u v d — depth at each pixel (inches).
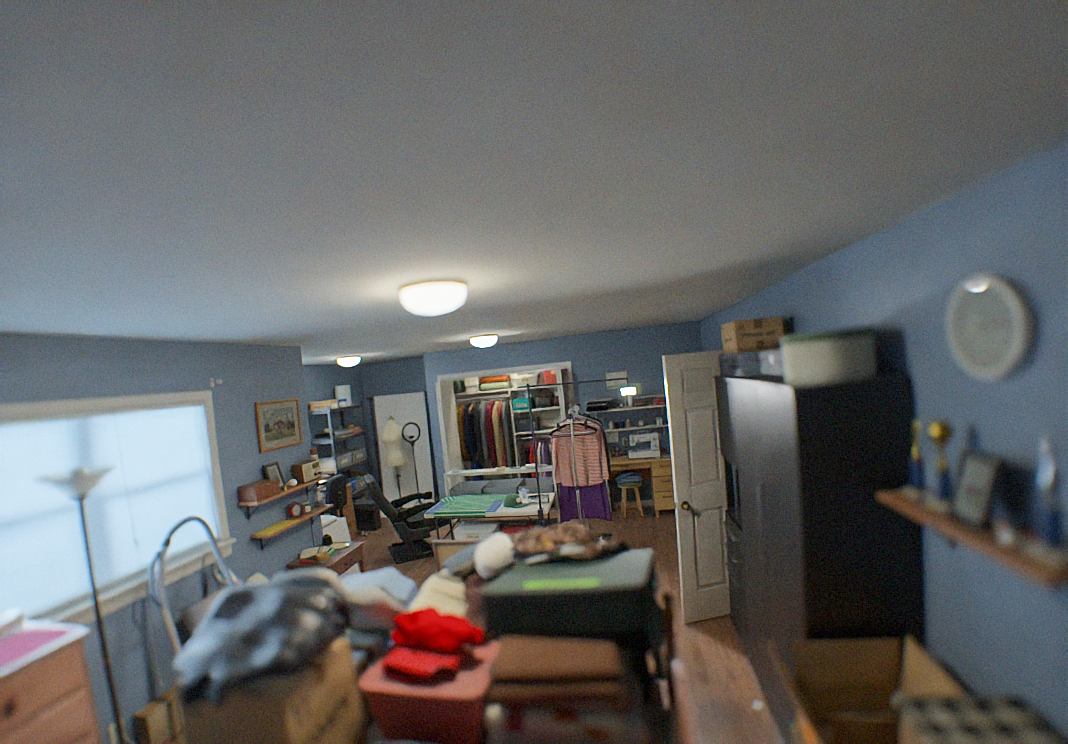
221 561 104.56
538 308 129.03
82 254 42.68
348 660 68.18
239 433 126.03
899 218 62.67
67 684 62.10
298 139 28.73
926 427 62.98
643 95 28.08
